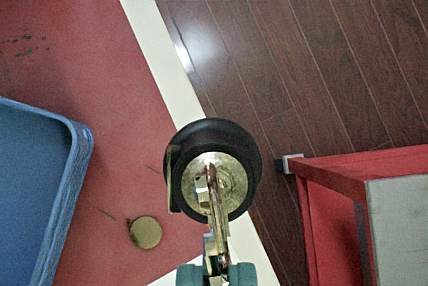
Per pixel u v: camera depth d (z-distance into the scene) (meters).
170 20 1.347
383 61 1.344
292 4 1.344
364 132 1.346
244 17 1.345
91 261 0.611
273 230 1.350
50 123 0.603
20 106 0.494
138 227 0.605
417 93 1.344
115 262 0.611
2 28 0.609
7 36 0.609
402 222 0.618
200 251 0.610
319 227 1.129
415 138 1.345
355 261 1.129
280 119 1.347
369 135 1.346
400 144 1.345
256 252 0.610
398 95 1.344
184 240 0.610
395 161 1.126
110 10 0.608
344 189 0.734
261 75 1.346
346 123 1.346
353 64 1.344
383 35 1.343
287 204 1.349
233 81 1.347
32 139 0.603
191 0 1.346
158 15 0.609
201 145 0.363
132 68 0.609
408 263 0.618
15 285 0.605
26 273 0.604
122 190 0.610
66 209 0.557
